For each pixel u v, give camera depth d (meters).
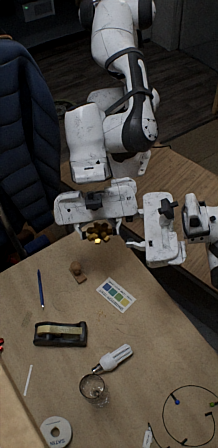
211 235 0.755
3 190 0.993
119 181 0.789
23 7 3.192
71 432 0.784
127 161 1.319
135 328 0.934
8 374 0.247
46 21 3.311
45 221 1.170
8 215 1.097
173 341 0.907
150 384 0.846
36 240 1.790
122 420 0.798
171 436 0.765
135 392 0.836
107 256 1.068
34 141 0.914
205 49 3.243
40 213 1.122
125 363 0.880
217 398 0.814
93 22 0.779
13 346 0.918
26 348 0.914
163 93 2.793
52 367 0.882
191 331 0.920
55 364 0.886
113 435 0.779
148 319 0.946
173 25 2.993
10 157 0.895
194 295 1.503
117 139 0.757
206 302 1.481
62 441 0.750
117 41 0.746
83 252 1.080
